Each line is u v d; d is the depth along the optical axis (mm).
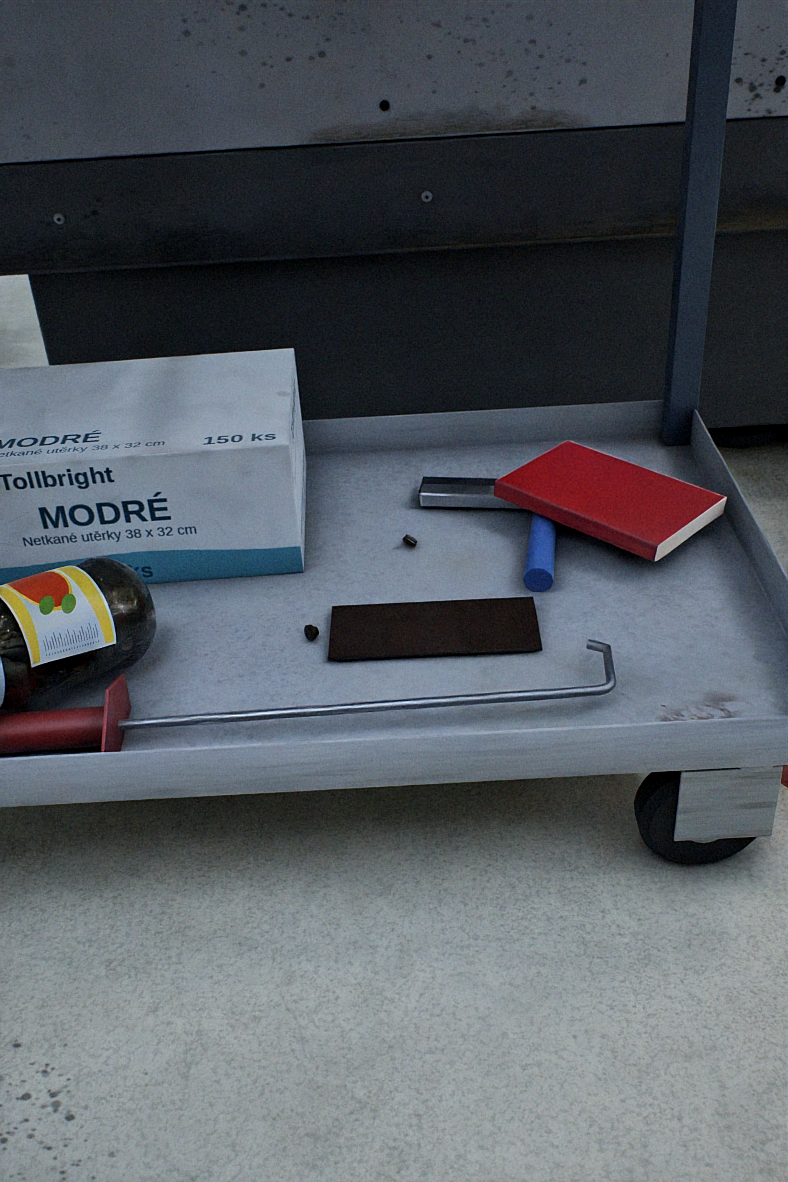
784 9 1164
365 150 1231
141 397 1077
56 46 1169
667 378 1196
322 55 1179
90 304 1348
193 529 1022
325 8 1155
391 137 1223
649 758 810
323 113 1209
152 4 1150
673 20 1167
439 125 1218
